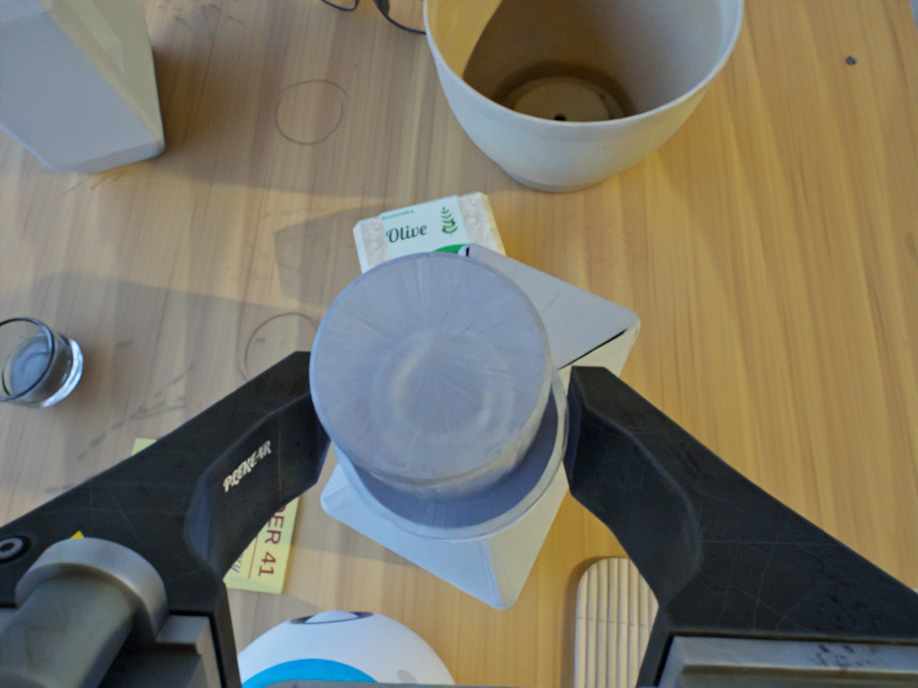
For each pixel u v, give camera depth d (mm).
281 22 448
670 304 358
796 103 397
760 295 356
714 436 331
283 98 425
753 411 334
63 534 88
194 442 111
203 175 408
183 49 445
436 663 254
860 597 86
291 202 397
